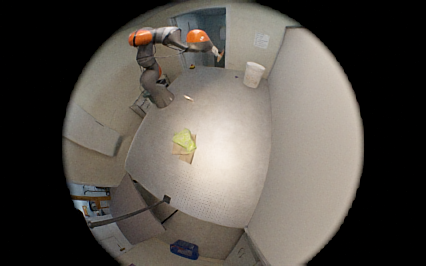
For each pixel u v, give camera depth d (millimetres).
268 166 559
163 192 534
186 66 1363
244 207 485
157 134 680
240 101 748
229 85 832
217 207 497
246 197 507
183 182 557
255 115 695
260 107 724
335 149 75
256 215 415
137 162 609
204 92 804
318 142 166
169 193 532
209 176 565
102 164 631
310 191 146
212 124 679
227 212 481
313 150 191
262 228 282
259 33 326
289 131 396
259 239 234
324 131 134
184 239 980
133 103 1076
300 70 204
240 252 583
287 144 397
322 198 77
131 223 473
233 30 412
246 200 500
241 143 624
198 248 895
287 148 390
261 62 838
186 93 816
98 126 421
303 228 78
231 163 585
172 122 707
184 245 818
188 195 528
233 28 373
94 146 389
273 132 616
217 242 958
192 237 1008
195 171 590
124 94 815
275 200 330
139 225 486
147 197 1264
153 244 676
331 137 97
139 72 858
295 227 114
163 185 551
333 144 86
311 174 172
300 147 280
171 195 528
